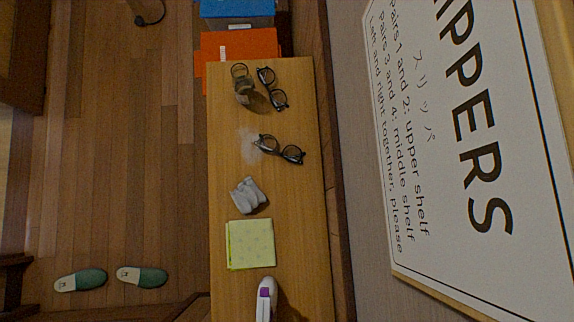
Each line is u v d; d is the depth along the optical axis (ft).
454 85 0.570
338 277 1.985
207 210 4.779
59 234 4.688
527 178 0.415
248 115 2.416
